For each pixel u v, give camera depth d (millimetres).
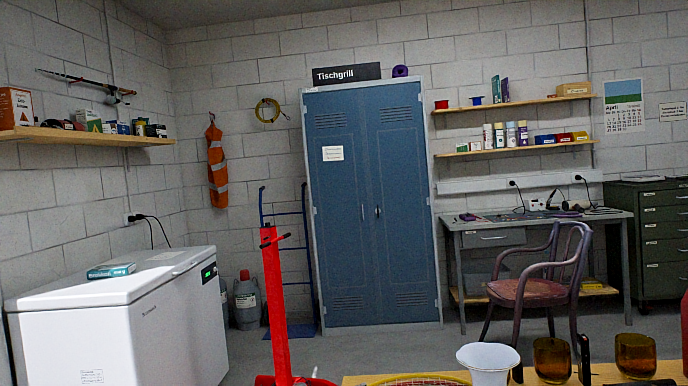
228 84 3717
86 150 2602
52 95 2365
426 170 3188
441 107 3439
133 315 1862
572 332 2534
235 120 3735
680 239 3051
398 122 3179
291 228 3765
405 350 2983
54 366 1882
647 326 2998
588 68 3452
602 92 3471
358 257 3278
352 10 3585
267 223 2268
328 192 3260
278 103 3694
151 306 2006
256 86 3698
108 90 2867
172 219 3576
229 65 3704
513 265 3631
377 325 3309
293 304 3814
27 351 1887
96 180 2669
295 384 2316
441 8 3526
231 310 3866
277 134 3714
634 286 3159
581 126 3503
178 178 3744
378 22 3575
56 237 2306
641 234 3074
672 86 3424
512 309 3541
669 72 3418
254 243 3802
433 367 2711
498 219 3166
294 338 3368
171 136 3684
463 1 3507
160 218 3388
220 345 2750
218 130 3693
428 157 3180
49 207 2276
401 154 3194
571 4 3441
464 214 3328
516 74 3515
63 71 2465
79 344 1864
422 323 3279
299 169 3721
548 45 3478
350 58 3616
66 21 2525
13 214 2051
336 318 3327
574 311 2517
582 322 3164
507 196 3593
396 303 3280
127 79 3100
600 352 2700
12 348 1895
